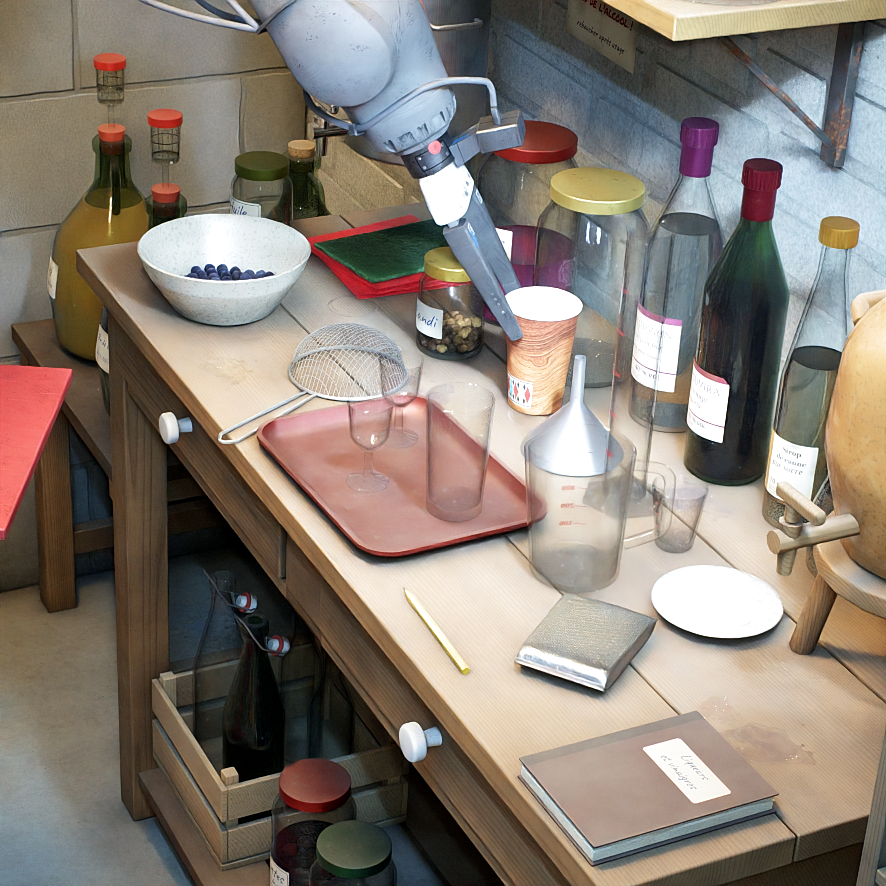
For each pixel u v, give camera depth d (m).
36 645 3.148
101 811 2.812
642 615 1.794
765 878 1.646
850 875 1.694
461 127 2.391
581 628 1.770
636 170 2.304
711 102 2.148
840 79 1.923
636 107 2.288
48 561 3.181
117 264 2.436
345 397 2.161
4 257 3.015
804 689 1.746
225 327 2.302
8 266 3.024
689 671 1.760
